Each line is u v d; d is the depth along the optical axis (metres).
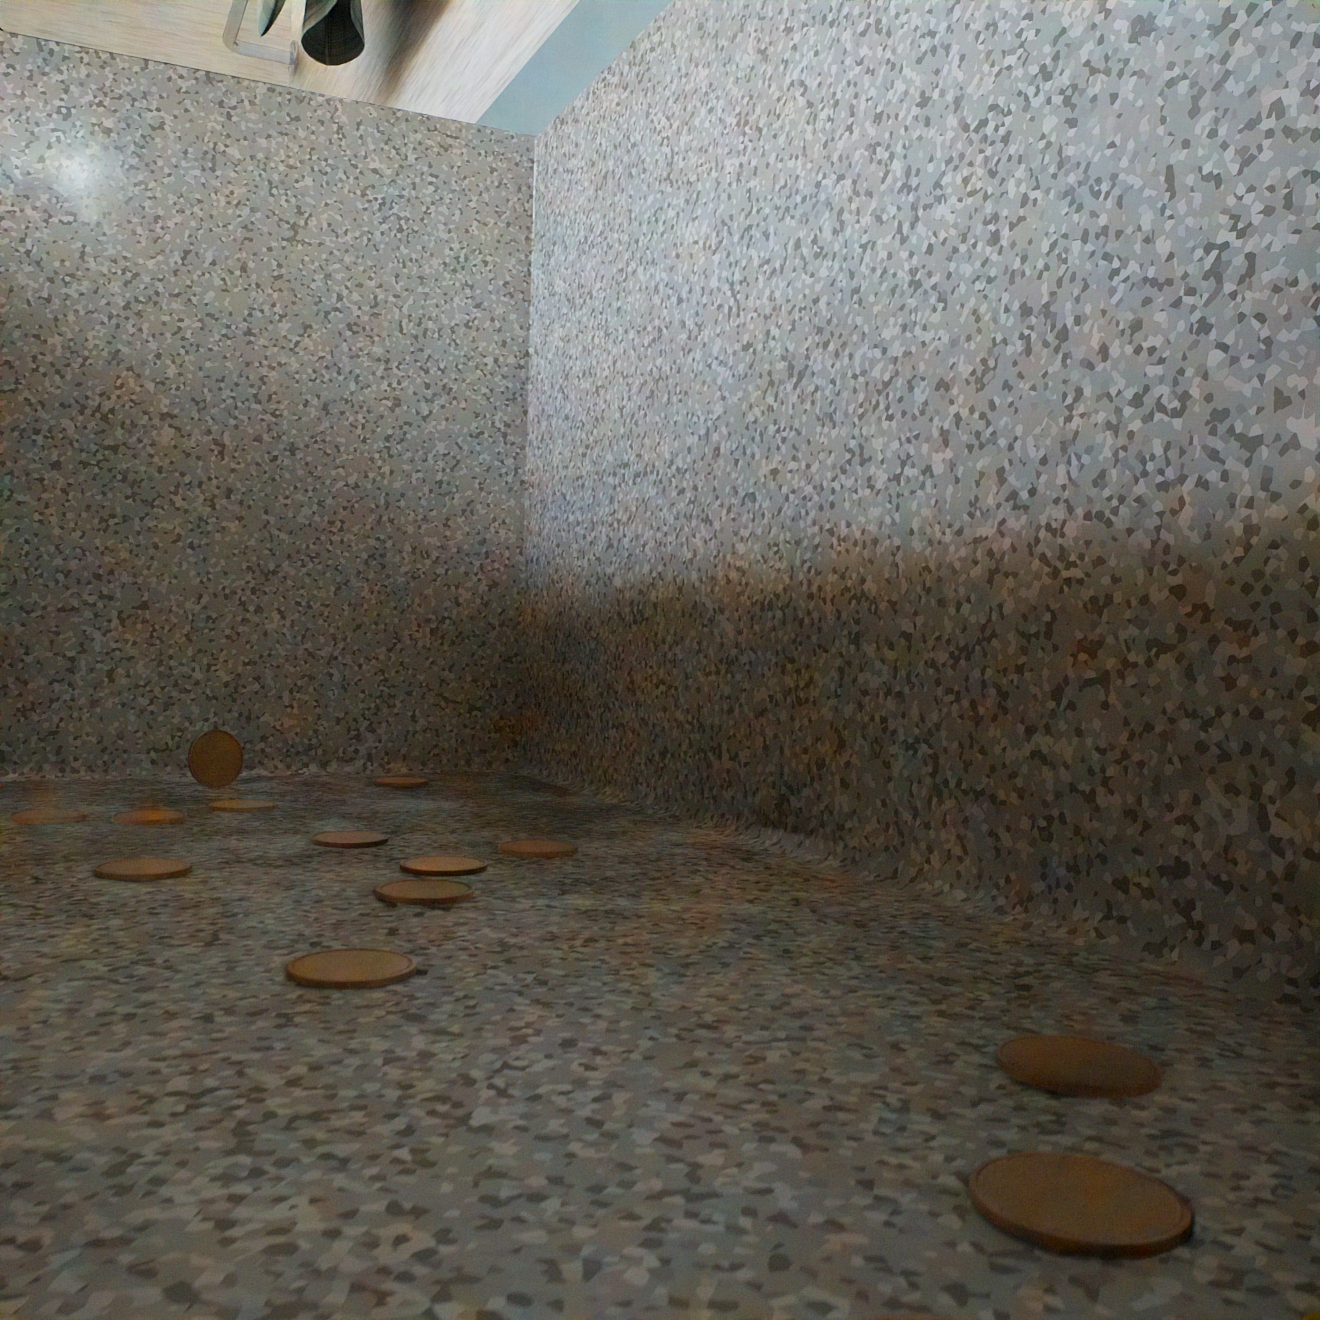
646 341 0.481
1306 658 0.224
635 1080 0.175
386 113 0.571
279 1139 0.151
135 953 0.236
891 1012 0.211
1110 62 0.271
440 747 0.578
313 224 0.557
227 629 0.539
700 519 0.436
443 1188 0.139
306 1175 0.141
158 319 0.529
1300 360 0.227
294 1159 0.145
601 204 0.525
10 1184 0.136
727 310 0.423
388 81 1.099
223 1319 0.111
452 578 0.581
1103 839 0.266
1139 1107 0.169
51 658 0.510
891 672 0.335
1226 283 0.242
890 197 0.342
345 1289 0.116
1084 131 0.278
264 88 0.548
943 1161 0.150
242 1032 0.191
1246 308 0.238
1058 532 0.281
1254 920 0.232
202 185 0.537
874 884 0.326
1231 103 0.242
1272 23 0.235
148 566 0.526
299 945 0.246
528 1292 0.117
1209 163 0.247
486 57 0.842
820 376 0.371
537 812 0.447
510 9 0.800
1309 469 0.225
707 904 0.295
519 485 0.596
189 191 0.535
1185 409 0.250
